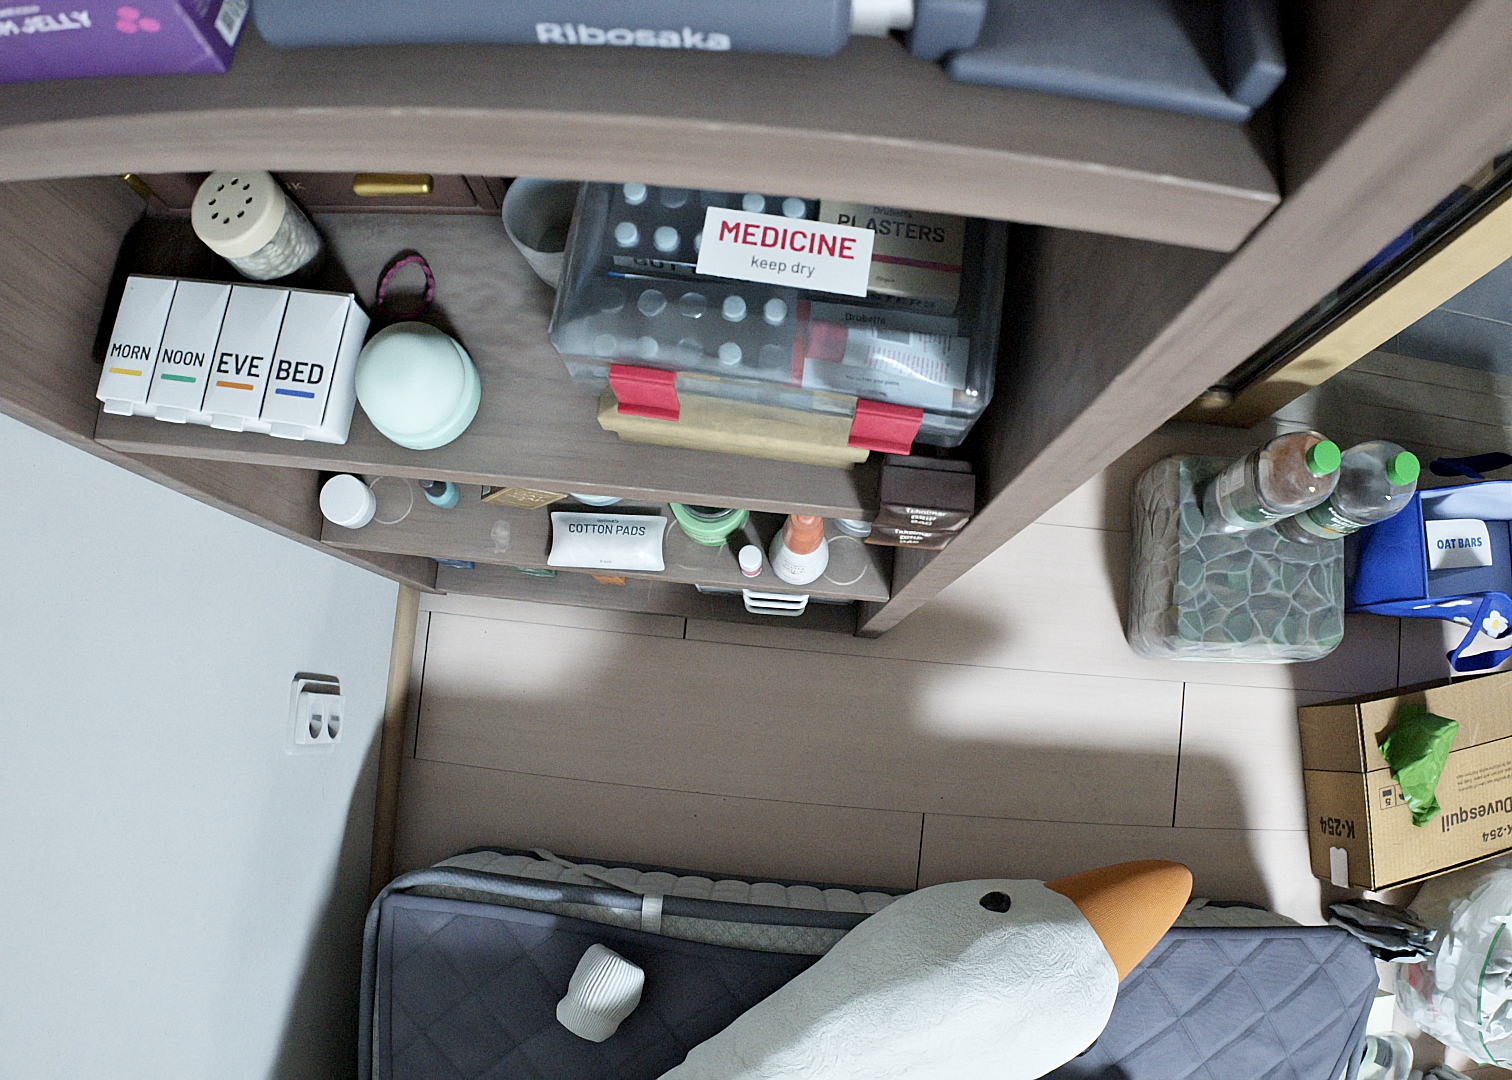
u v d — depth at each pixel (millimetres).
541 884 1146
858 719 1424
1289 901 1392
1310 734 1391
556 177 249
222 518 891
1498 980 1172
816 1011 962
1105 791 1414
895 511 565
